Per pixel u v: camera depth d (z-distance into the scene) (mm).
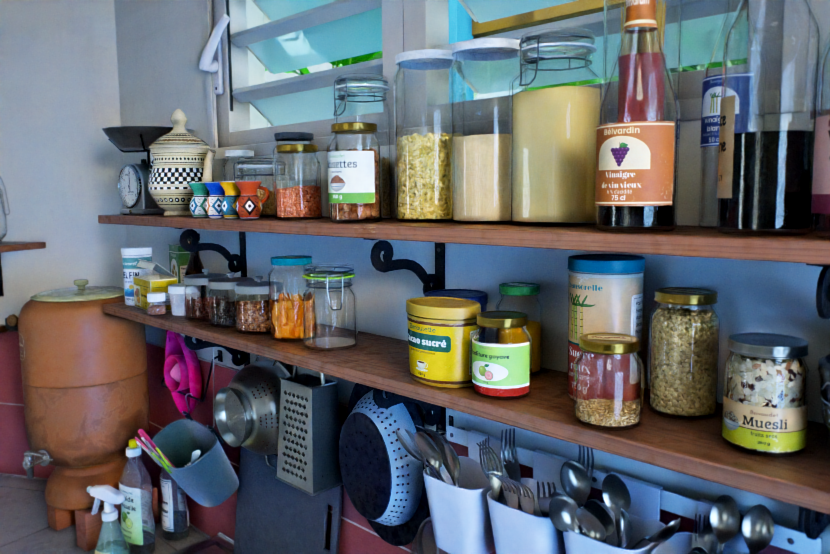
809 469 657
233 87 1636
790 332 805
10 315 2168
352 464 1272
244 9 1641
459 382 943
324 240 1401
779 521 832
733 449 710
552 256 1024
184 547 1786
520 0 1161
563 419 810
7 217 2166
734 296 846
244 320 1325
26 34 2077
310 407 1316
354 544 1400
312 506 1463
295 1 1577
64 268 2132
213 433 1627
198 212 1371
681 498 886
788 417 678
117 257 2078
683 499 885
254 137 1567
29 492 2130
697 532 871
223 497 1614
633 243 716
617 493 903
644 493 917
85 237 2100
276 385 1461
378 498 1232
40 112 2093
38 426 1736
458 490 1021
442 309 931
